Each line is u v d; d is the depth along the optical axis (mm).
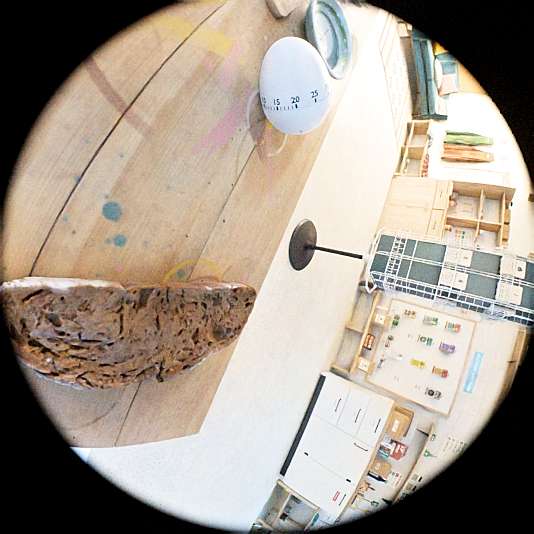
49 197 100
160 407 177
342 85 295
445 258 1177
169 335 155
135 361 141
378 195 3194
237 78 168
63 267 111
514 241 2665
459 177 3357
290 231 1655
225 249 198
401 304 3137
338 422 2499
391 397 2788
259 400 1823
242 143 187
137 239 140
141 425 165
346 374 3167
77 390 125
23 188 89
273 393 1985
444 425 2371
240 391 1590
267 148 211
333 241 2286
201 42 139
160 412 177
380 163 2999
